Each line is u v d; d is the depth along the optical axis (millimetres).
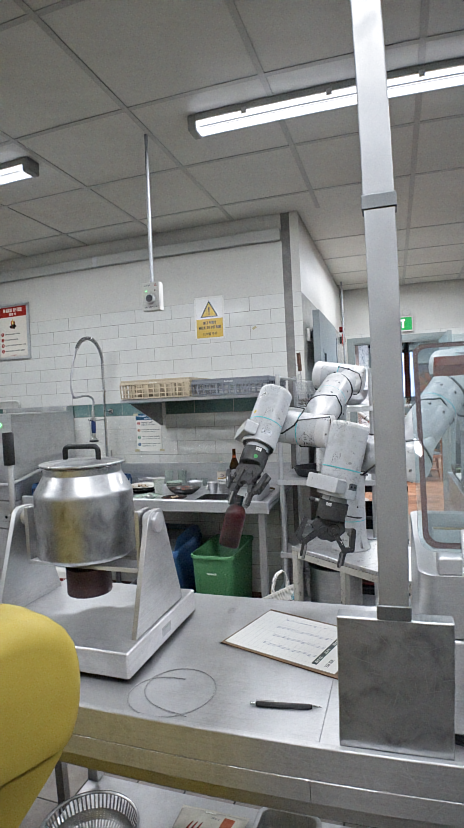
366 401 9425
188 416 3673
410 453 1170
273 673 1080
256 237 3406
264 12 1562
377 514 724
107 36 1635
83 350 3927
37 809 1755
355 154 2580
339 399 1588
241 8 1540
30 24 1550
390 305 706
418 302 5767
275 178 2841
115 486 1221
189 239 3611
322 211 3392
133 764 856
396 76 1878
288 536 3428
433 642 706
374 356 716
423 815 705
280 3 1525
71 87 1903
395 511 716
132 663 1063
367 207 707
